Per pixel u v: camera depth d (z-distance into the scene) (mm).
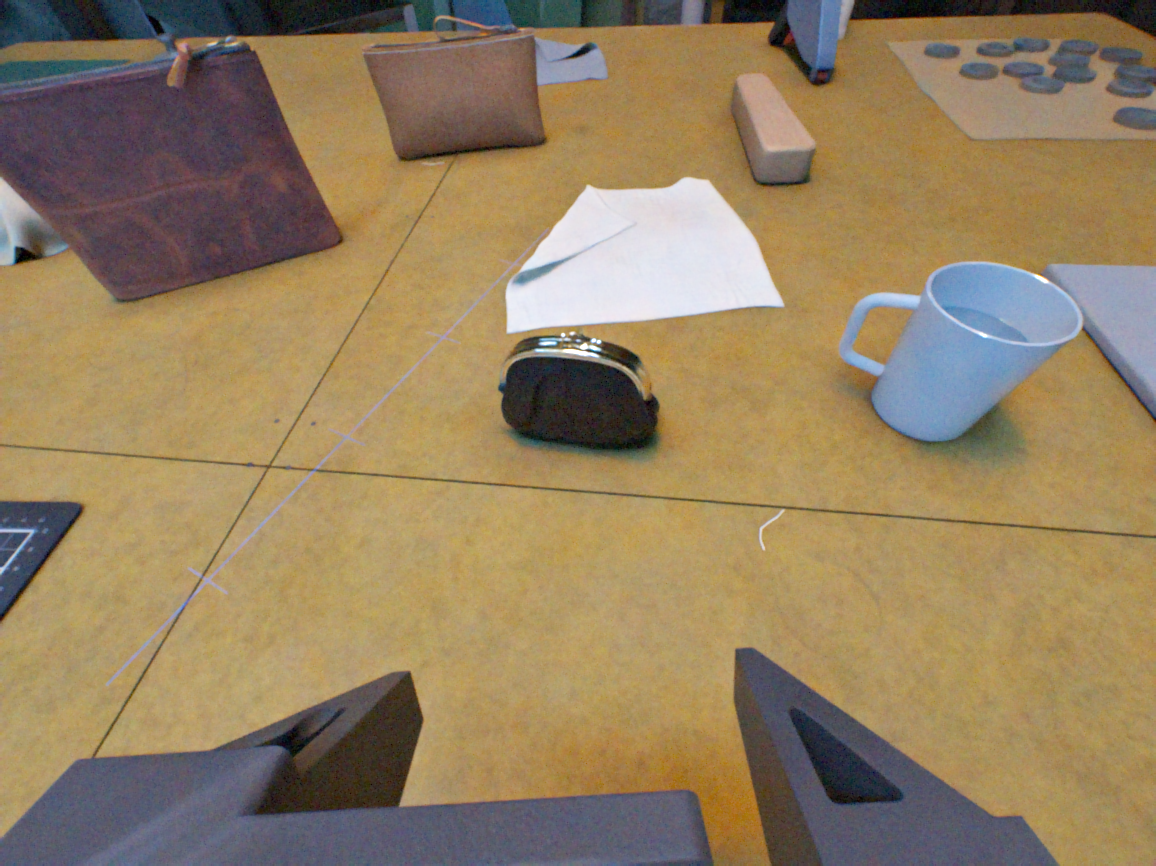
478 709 246
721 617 268
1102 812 211
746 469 327
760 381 375
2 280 516
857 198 535
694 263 473
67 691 261
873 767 83
